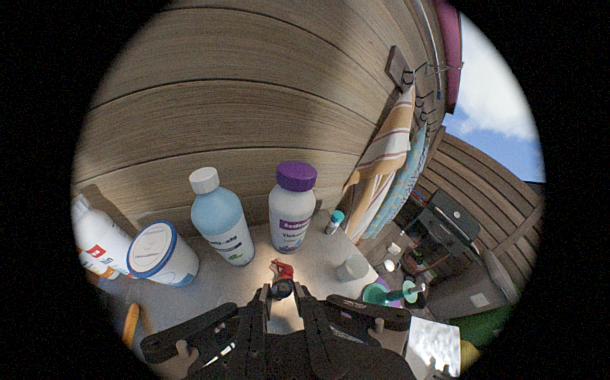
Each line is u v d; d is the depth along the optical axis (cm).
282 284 7.4
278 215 18.1
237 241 16.0
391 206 60.9
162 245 9.5
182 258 12.5
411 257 106.7
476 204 47.6
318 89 16.8
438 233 63.1
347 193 46.9
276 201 17.7
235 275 19.5
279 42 8.4
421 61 15.2
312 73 14.1
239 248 17.2
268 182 26.1
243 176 21.9
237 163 19.6
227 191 14.7
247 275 20.5
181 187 15.1
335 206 50.2
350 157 33.9
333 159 31.2
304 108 18.6
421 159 58.6
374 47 11.7
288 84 14.3
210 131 13.3
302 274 24.1
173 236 11.7
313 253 29.7
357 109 23.2
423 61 15.2
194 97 8.6
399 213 146.6
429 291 70.3
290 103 16.9
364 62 14.5
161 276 7.3
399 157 27.5
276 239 23.6
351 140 29.5
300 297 6.7
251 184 24.1
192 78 6.6
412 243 95.4
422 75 20.2
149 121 5.8
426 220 74.9
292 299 18.6
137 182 8.0
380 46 11.5
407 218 133.0
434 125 59.4
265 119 17.0
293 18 5.6
